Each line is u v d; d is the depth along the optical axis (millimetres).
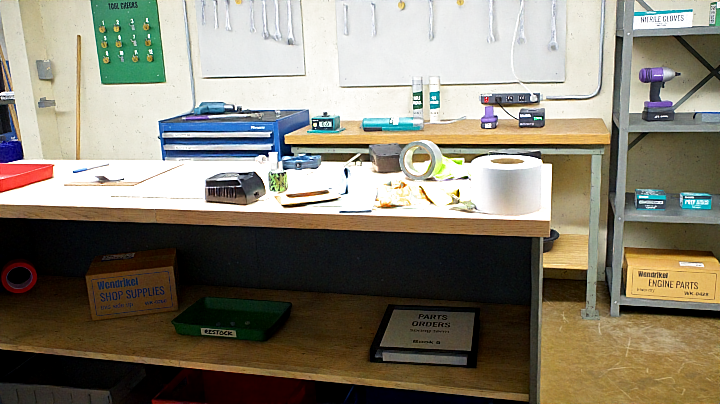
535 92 3516
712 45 3249
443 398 2064
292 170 2062
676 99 3347
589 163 3530
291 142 3351
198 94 4028
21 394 2112
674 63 3311
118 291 2099
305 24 3753
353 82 3741
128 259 2200
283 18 3759
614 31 3347
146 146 4208
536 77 3479
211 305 2147
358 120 3789
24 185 2033
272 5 3757
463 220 1484
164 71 4042
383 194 1631
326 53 3761
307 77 3824
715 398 2479
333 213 1563
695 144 3374
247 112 3707
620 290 3282
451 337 1791
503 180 1463
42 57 4203
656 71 3025
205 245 2330
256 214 1616
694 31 2832
